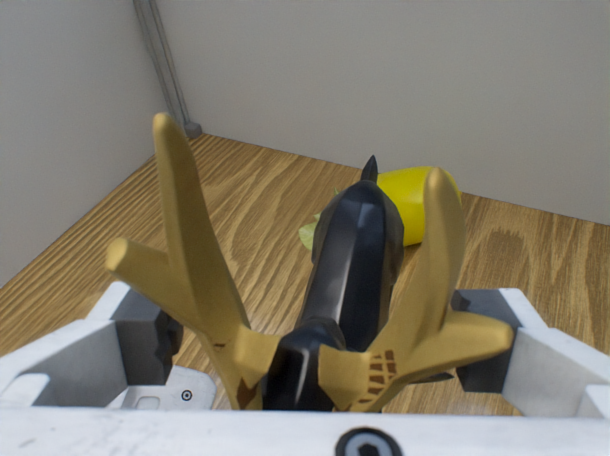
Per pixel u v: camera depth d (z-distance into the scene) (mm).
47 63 785
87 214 940
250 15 844
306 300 192
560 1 619
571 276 737
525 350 93
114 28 886
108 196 976
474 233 818
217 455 55
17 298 797
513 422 61
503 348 70
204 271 88
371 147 922
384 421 61
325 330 109
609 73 649
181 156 66
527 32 661
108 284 803
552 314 691
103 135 929
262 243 843
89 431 59
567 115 713
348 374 92
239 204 924
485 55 708
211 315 92
